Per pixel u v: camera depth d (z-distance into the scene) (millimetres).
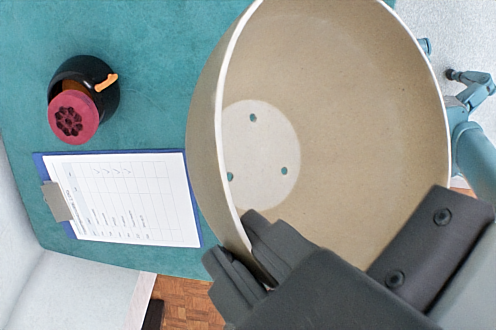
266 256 117
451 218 65
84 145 560
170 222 638
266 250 120
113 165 573
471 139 871
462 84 1119
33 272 765
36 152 579
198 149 140
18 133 558
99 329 672
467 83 981
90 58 445
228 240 141
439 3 959
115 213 640
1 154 620
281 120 280
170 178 578
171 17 428
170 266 726
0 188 625
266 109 273
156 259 716
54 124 440
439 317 51
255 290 109
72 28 440
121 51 460
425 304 56
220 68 125
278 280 107
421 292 59
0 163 619
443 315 51
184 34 442
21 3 413
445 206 68
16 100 517
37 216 686
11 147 580
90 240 702
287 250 111
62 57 467
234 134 258
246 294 110
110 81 432
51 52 463
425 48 847
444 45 1046
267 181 271
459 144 930
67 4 417
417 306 57
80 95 424
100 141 553
